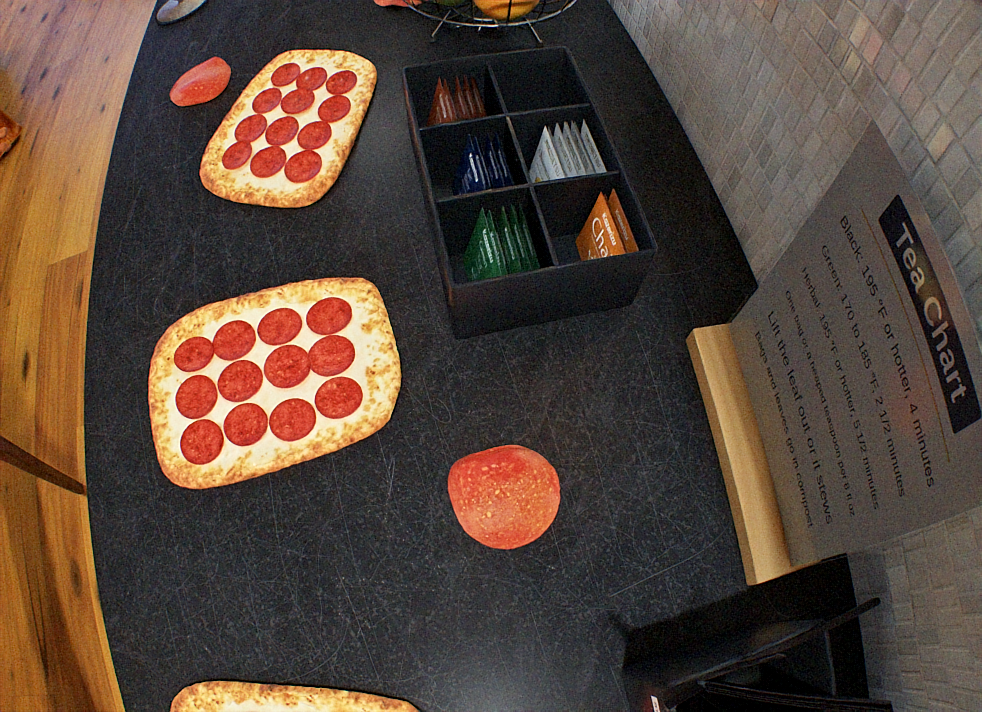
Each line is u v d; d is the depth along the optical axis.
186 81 0.684
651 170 0.631
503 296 0.497
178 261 0.586
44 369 1.463
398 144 0.640
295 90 0.658
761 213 0.545
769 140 0.497
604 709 0.436
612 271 0.498
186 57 0.714
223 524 0.489
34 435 1.387
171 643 0.446
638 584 0.476
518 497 0.495
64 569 1.252
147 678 0.430
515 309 0.523
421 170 0.546
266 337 0.543
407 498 0.502
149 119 0.668
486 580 0.478
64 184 1.722
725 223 0.608
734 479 0.486
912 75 0.287
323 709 0.427
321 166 0.616
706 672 0.333
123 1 2.183
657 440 0.522
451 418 0.528
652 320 0.565
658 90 0.680
